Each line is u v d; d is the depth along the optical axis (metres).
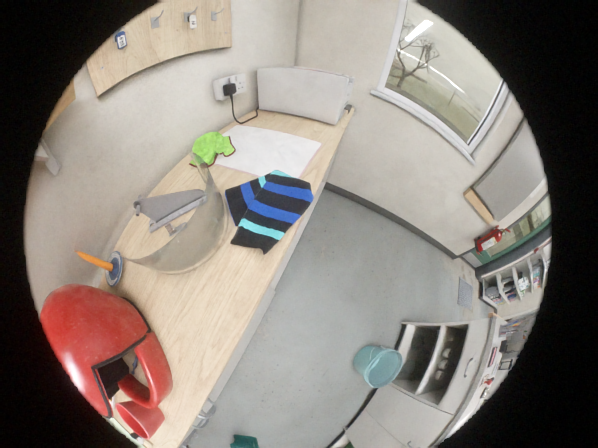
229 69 0.304
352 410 0.538
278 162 0.374
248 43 0.251
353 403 0.582
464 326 0.353
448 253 1.196
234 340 0.194
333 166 1.239
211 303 0.219
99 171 0.137
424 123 0.518
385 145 0.830
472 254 1.031
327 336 0.911
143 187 0.296
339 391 0.668
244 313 0.217
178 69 0.166
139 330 0.139
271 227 0.276
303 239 1.256
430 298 1.001
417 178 0.871
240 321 0.210
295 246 1.120
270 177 0.327
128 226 0.271
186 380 0.138
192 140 0.390
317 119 0.509
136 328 0.135
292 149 0.406
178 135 0.328
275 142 0.421
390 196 1.176
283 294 1.051
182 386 0.128
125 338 0.093
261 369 0.772
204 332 0.194
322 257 1.192
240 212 0.293
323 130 0.484
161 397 0.075
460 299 0.931
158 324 0.183
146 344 0.130
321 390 0.684
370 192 1.271
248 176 0.349
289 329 0.934
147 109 0.180
